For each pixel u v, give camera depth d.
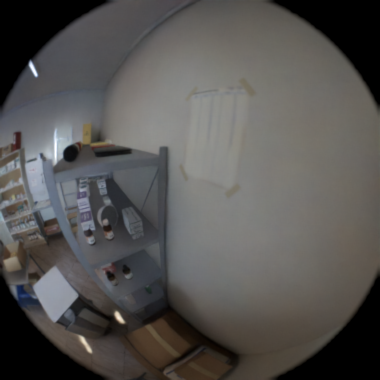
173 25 0.273
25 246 0.815
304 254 0.208
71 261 1.335
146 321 0.933
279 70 0.155
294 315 0.193
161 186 0.519
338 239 0.136
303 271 0.205
